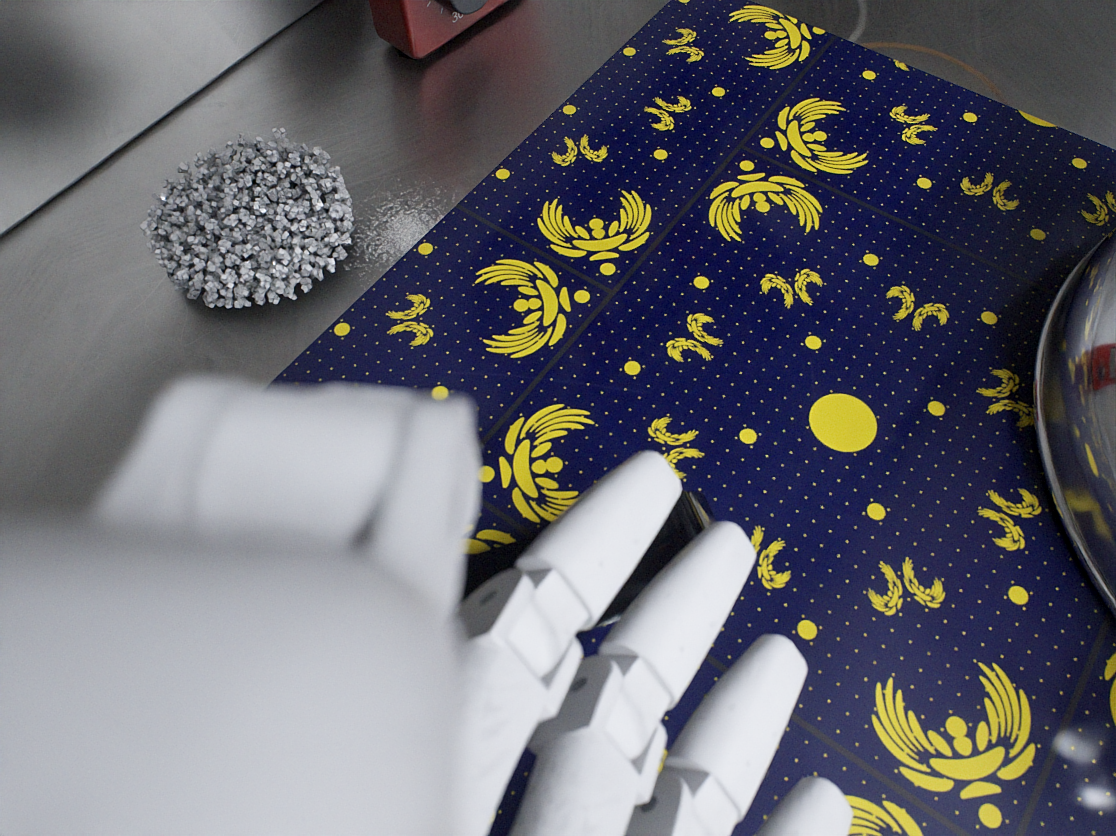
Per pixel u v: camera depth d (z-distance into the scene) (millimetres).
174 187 275
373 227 281
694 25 326
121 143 297
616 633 126
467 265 268
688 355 250
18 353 257
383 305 260
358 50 326
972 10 333
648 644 122
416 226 281
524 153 292
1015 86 311
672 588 130
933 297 259
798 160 289
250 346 257
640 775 112
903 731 197
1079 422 215
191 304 266
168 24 288
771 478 229
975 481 228
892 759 194
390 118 307
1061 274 263
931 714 199
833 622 210
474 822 85
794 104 303
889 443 234
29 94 262
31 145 271
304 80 318
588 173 287
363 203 286
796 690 137
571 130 298
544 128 298
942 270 264
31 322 263
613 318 257
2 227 277
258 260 260
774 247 270
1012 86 311
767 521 223
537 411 241
